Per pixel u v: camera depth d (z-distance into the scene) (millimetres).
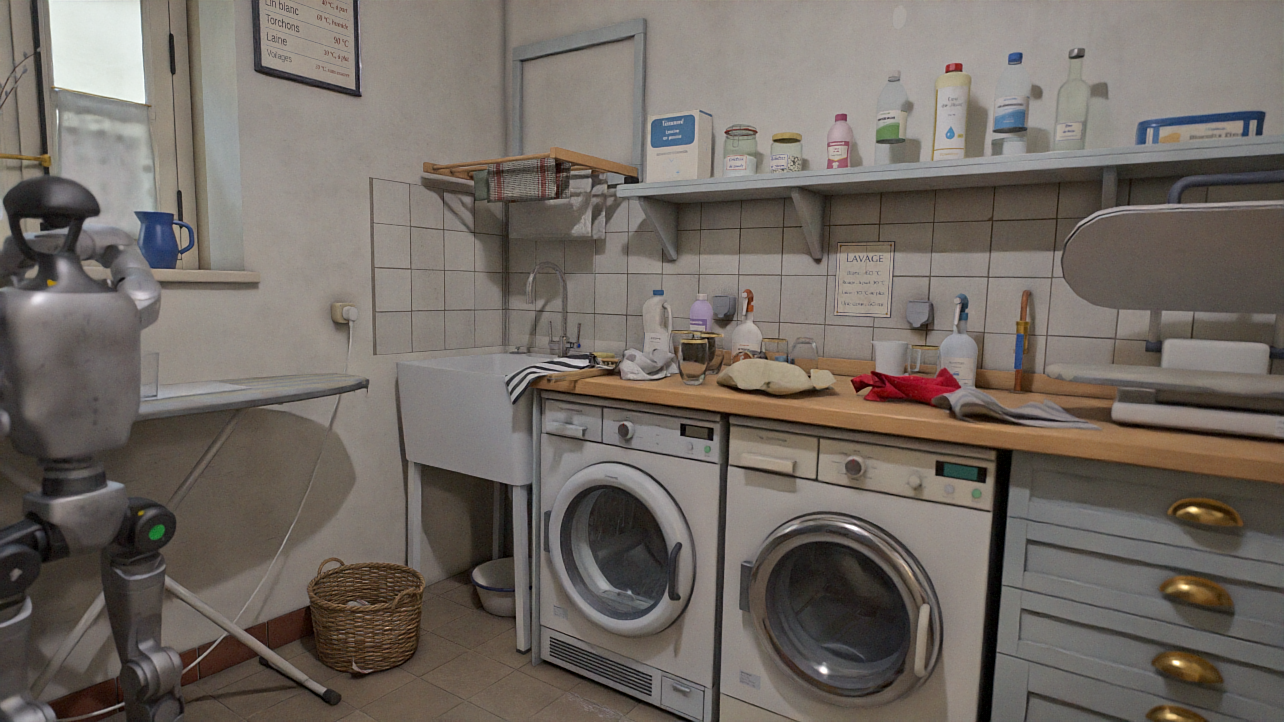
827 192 2098
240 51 2030
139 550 1391
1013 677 1440
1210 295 1485
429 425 2380
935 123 1847
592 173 2512
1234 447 1239
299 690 2027
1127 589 1325
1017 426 1393
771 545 1671
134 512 1387
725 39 2312
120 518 1331
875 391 1660
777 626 1697
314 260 2262
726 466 1818
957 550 1479
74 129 1927
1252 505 1214
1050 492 1384
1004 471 1541
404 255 2537
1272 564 1200
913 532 1527
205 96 2133
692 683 1884
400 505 2610
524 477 2194
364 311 2423
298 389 1835
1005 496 1588
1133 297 1563
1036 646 1412
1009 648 1440
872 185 1941
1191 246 1455
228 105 2064
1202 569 1253
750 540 1749
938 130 1839
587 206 2491
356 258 2383
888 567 1519
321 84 2215
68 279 1235
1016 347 1834
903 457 1521
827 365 2190
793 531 1637
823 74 2142
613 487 1937
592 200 2578
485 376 2195
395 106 2458
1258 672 1228
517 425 2155
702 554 1830
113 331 1284
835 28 2111
